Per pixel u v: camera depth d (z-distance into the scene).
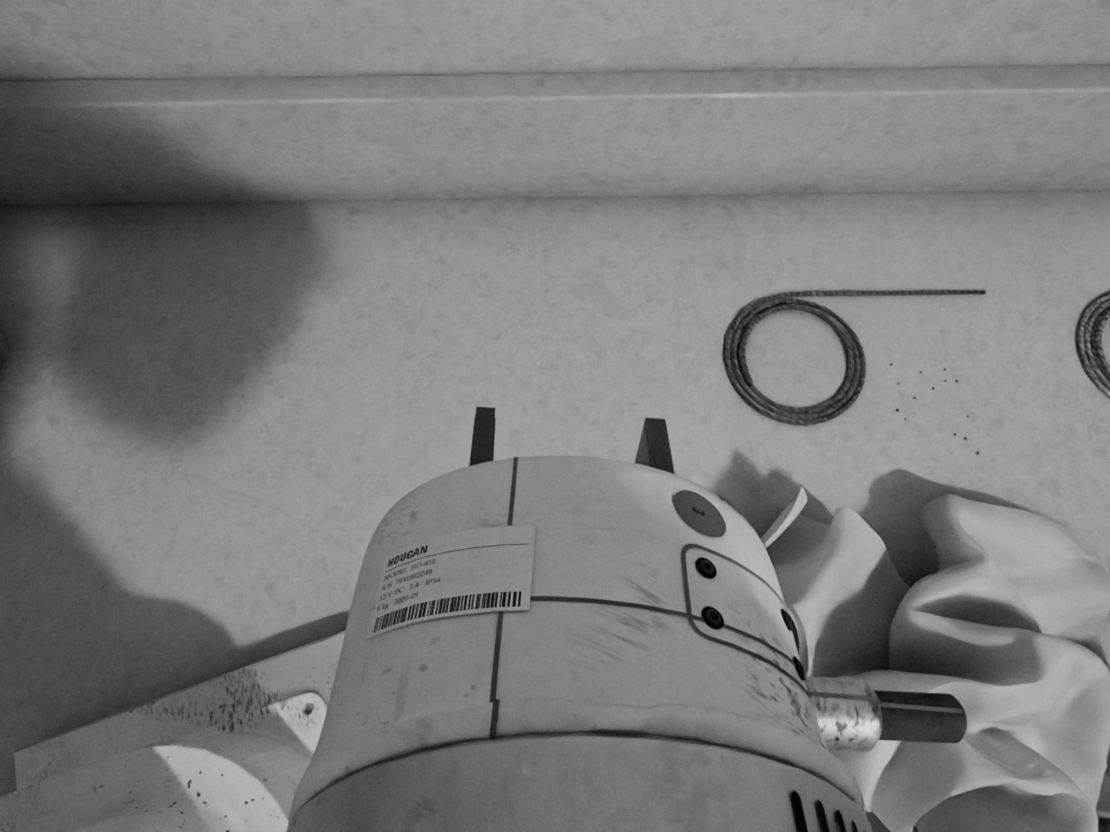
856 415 0.432
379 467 0.424
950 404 0.434
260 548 0.409
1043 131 0.428
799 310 0.455
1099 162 0.455
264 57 0.396
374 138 0.427
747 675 0.101
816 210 0.479
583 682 0.093
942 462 0.422
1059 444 0.425
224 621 0.396
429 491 0.125
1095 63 0.406
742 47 0.393
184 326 0.454
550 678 0.093
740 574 0.116
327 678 0.372
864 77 0.402
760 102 0.403
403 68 0.404
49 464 0.426
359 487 0.420
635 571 0.108
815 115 0.413
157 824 0.263
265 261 0.469
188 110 0.404
